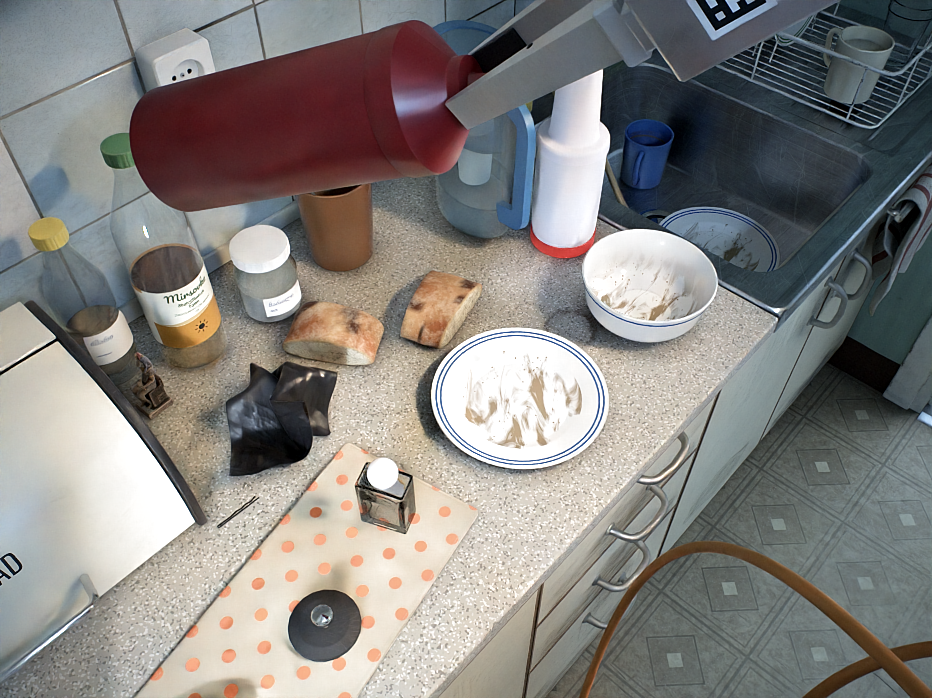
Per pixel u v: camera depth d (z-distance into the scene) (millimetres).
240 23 933
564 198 1037
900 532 1798
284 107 443
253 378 918
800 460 1917
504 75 390
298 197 1012
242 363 993
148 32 856
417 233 1145
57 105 825
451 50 438
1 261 867
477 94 405
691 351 1007
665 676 1597
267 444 914
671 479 1283
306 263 1106
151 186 504
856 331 1992
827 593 1707
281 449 908
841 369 2089
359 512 858
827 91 1342
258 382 913
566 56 369
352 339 971
